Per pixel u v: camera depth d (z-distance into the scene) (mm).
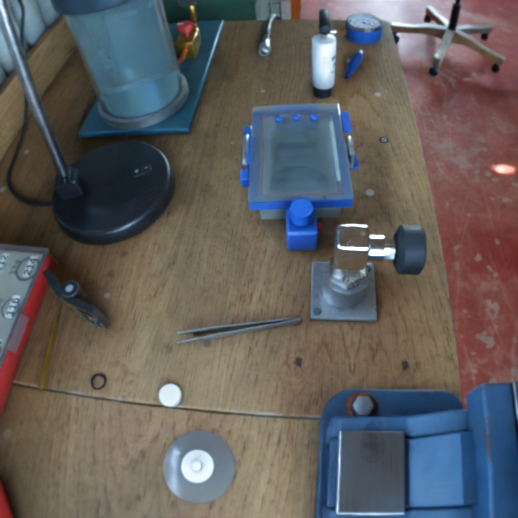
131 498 315
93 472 328
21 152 575
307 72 618
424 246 315
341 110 561
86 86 654
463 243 1447
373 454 252
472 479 215
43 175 540
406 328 382
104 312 416
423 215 452
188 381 370
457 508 215
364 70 613
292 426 342
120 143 526
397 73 604
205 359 381
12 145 588
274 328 393
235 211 475
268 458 328
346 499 238
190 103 573
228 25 726
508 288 1331
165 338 396
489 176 1614
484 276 1366
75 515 306
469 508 213
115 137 569
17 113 595
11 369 375
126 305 419
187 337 395
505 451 204
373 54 638
